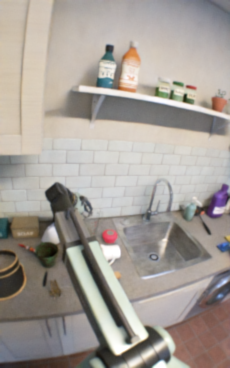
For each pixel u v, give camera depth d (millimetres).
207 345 1270
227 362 1115
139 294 801
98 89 701
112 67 760
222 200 1408
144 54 902
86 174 1109
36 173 1004
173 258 1261
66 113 925
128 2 745
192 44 945
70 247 441
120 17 774
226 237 1237
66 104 904
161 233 1393
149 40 872
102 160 1103
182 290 1012
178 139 1220
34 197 1062
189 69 1016
